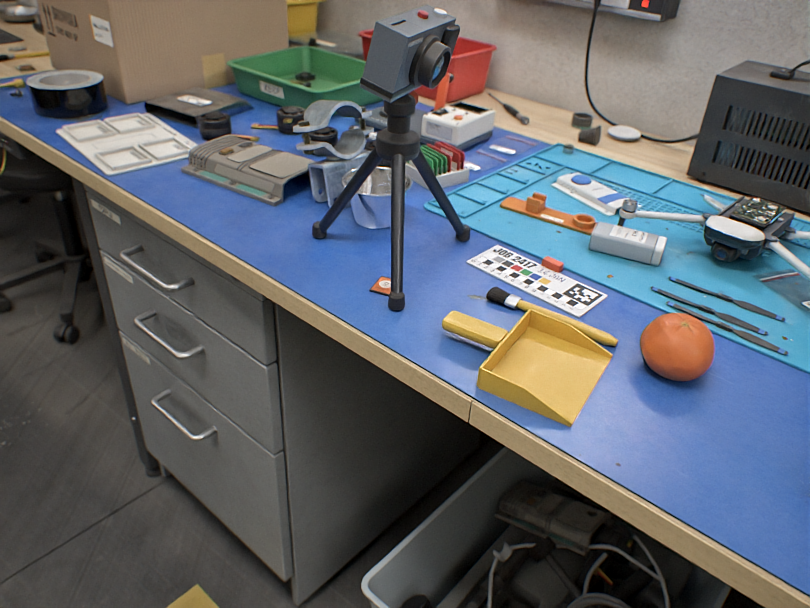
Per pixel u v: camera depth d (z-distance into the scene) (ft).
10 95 3.854
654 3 3.465
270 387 2.917
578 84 4.082
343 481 3.705
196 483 4.033
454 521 3.730
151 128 3.498
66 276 6.195
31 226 7.713
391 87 1.988
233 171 2.960
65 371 5.653
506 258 2.549
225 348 3.037
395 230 2.213
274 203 2.827
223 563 4.215
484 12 4.320
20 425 5.112
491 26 4.326
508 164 3.362
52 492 4.605
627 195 3.103
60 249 6.573
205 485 3.939
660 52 3.689
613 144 3.700
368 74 2.003
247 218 2.733
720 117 3.110
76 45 3.990
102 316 6.329
